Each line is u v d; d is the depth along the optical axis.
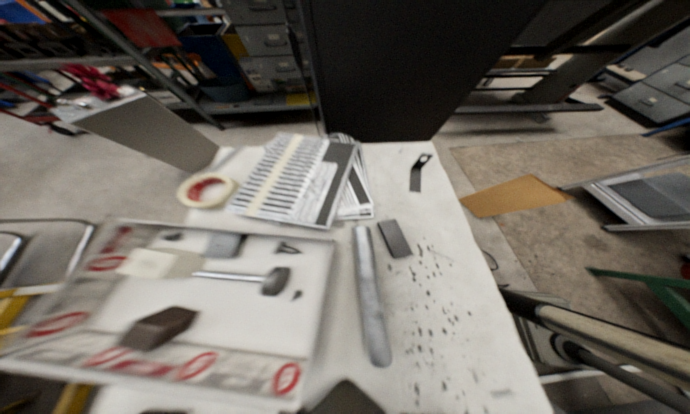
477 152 1.157
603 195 0.829
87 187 1.024
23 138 1.260
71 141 1.240
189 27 1.177
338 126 0.460
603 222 0.887
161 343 0.153
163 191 1.006
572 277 0.753
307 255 0.221
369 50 0.286
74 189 1.017
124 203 0.964
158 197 0.984
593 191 0.857
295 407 0.120
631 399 0.562
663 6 0.791
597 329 0.285
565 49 0.885
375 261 0.198
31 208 0.951
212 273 0.197
